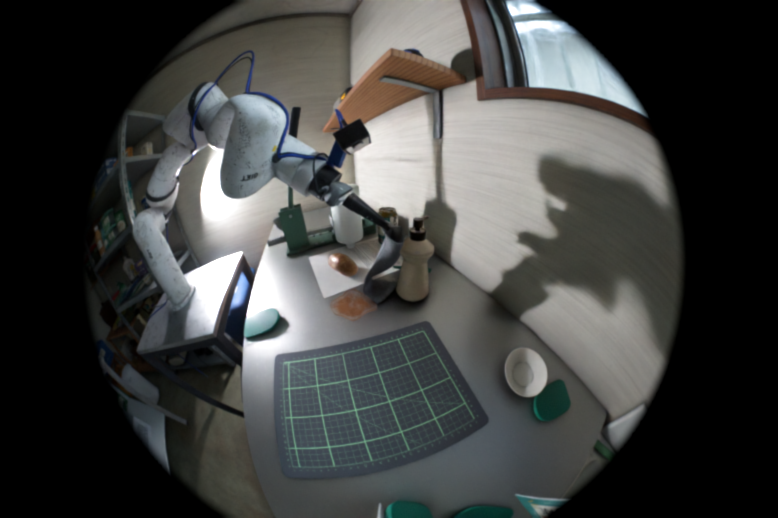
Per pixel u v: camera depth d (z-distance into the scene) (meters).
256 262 0.991
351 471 0.100
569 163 0.124
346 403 0.187
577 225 0.146
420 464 0.109
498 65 0.142
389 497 0.066
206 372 0.670
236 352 0.287
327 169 0.230
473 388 0.194
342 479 0.088
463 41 0.123
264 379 0.201
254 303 0.350
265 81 0.429
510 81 0.165
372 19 0.213
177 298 0.251
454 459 0.107
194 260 0.696
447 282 0.408
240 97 0.092
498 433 0.122
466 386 0.197
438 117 0.313
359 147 0.238
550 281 0.213
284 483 0.061
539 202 0.202
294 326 0.304
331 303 0.361
